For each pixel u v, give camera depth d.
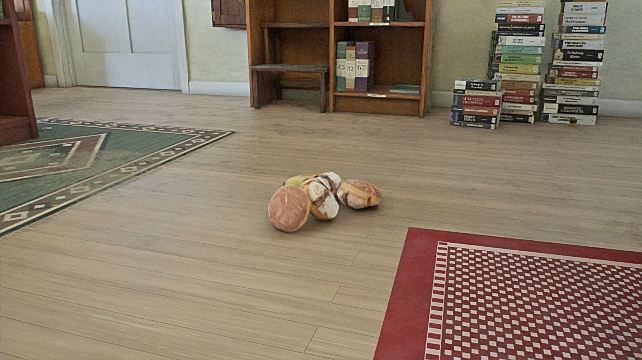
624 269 0.847
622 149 1.704
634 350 0.633
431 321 0.697
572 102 2.118
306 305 0.748
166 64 3.096
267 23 2.465
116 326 0.692
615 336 0.663
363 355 0.635
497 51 2.121
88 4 3.150
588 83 2.074
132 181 1.327
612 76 2.289
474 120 2.042
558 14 2.278
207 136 1.845
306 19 2.622
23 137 1.766
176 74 3.096
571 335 0.665
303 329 0.689
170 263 0.877
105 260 0.886
